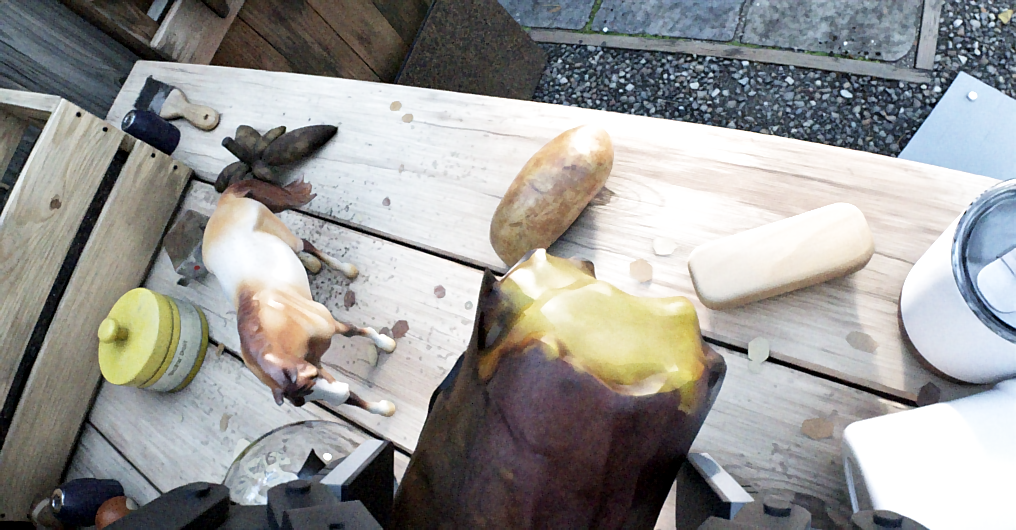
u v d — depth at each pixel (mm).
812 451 278
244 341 261
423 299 409
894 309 282
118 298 531
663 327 130
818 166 322
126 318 461
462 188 426
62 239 472
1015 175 954
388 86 497
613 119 391
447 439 138
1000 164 972
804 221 284
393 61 1474
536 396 116
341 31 1301
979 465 177
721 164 348
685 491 133
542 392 115
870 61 1155
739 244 295
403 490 146
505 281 138
